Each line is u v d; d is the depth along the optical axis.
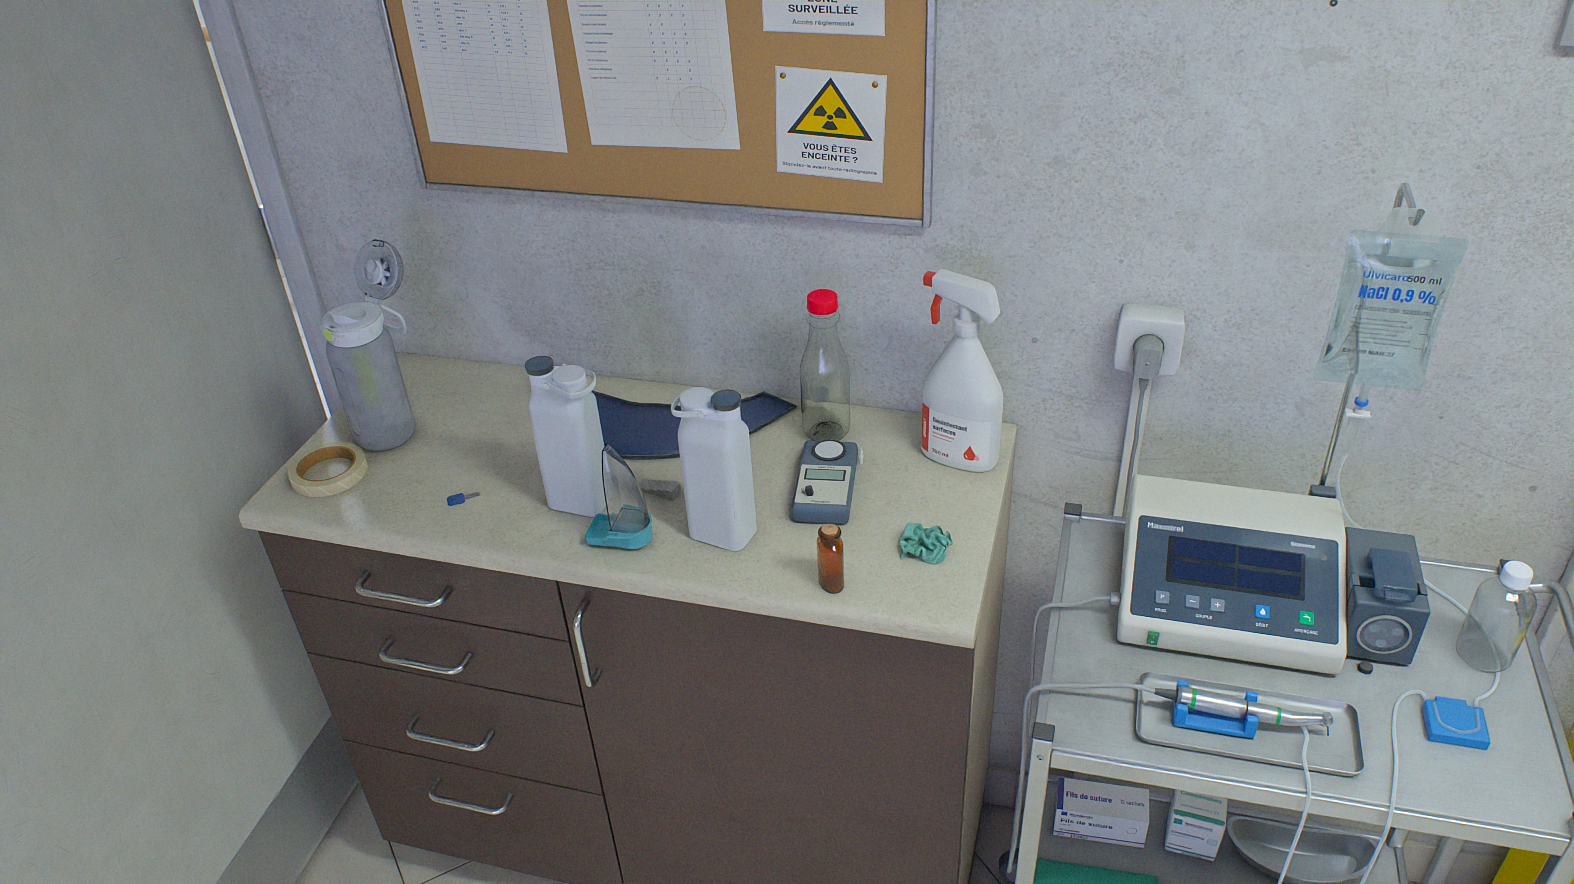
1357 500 1.615
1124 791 1.815
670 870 1.873
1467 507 1.576
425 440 1.727
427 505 1.604
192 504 1.752
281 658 2.002
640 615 1.536
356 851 2.160
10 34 1.363
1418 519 1.607
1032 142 1.449
